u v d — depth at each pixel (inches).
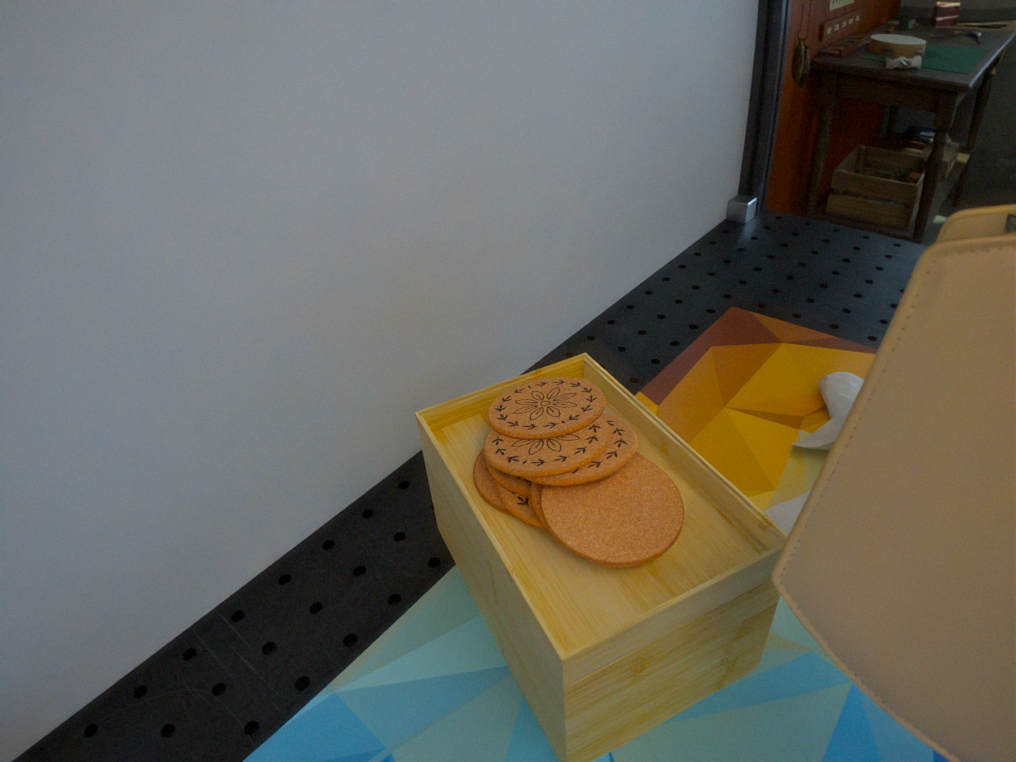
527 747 18.63
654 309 37.24
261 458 22.65
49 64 13.94
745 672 19.65
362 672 20.92
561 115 28.51
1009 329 9.03
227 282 19.46
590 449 18.53
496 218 27.59
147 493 19.83
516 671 19.70
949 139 115.67
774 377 31.29
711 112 38.96
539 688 17.47
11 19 13.12
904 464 10.74
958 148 109.02
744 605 17.03
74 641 19.38
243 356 20.73
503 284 29.52
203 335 19.47
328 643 21.89
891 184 89.05
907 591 11.33
